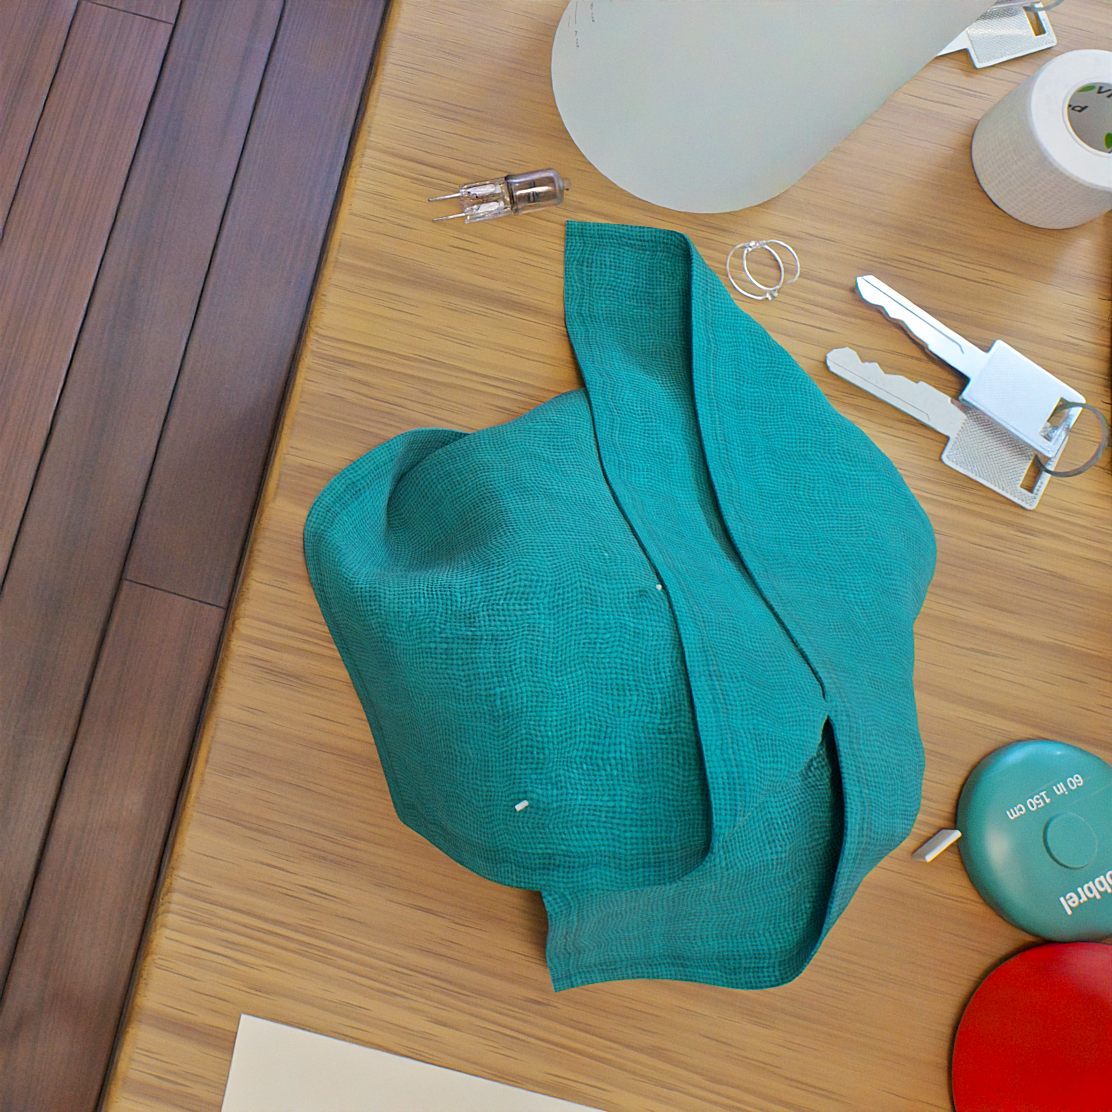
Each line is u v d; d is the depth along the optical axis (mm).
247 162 1305
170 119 1315
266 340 1258
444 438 447
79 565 1200
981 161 488
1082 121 485
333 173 1303
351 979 417
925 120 498
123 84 1324
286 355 1254
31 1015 1102
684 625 378
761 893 372
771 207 488
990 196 489
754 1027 416
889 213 488
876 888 427
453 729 383
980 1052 398
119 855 1136
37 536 1206
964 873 429
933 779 436
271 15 1347
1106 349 476
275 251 1281
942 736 440
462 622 385
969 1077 400
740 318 463
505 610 382
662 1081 411
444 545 419
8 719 1164
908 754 384
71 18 1342
